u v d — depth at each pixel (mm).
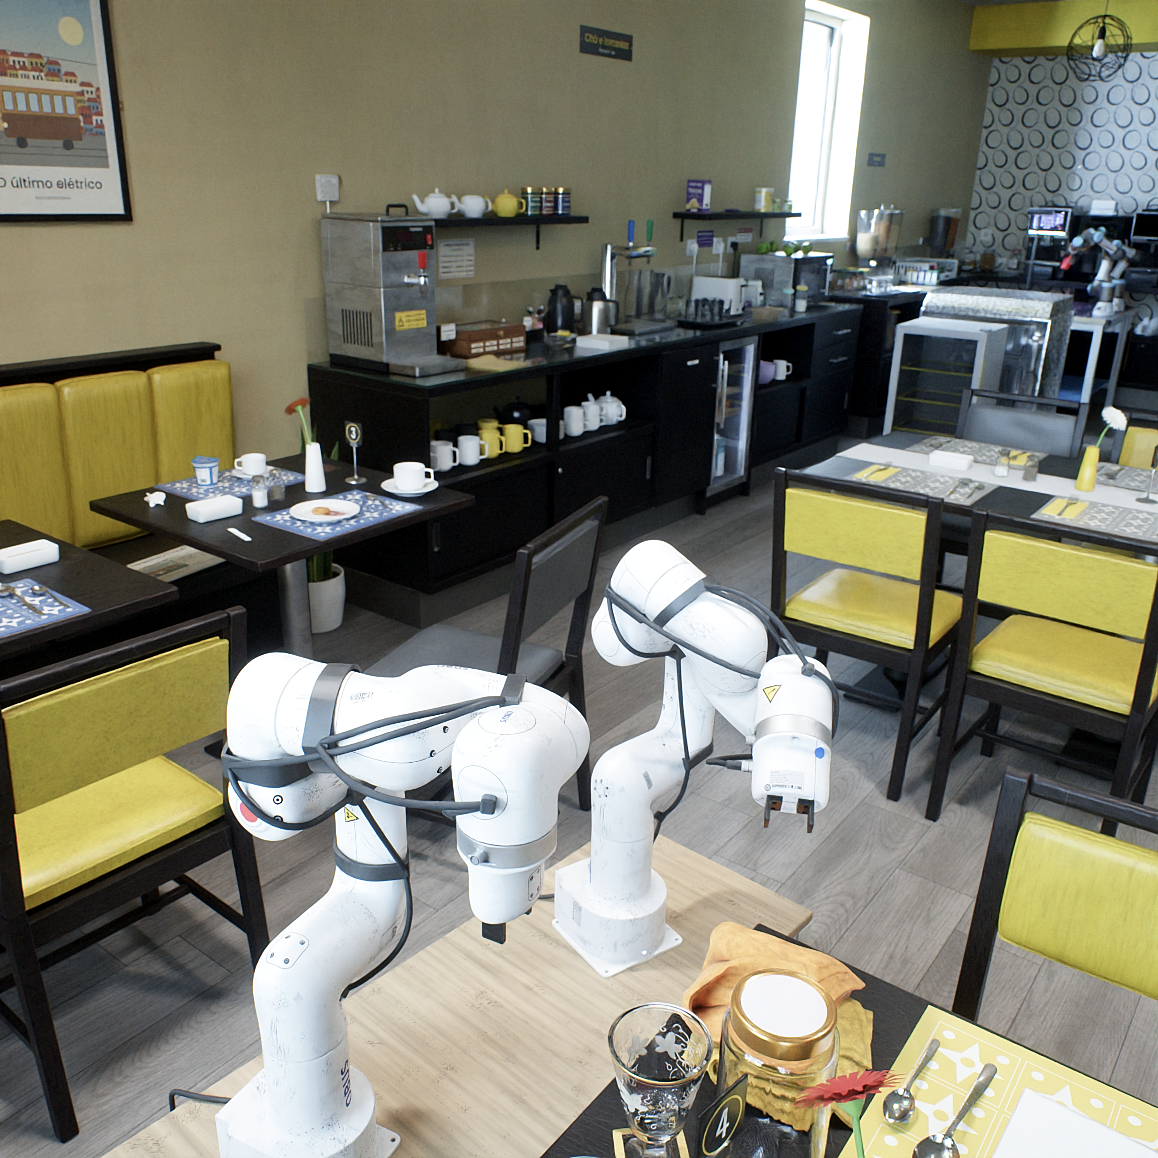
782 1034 845
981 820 2812
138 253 3255
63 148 2995
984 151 8886
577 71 4663
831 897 2492
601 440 4426
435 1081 1188
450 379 3688
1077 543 5038
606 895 1361
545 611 2338
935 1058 1057
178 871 1920
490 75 4253
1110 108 8263
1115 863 1308
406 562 3825
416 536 3755
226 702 1863
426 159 4089
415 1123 1134
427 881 2507
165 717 1770
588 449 4367
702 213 5437
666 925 1438
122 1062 1978
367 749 803
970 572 2559
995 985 2232
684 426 4904
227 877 2500
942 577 4229
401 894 1060
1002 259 8973
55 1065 1775
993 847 1396
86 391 3056
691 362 4820
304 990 962
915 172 7932
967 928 2401
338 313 3793
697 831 2729
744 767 1049
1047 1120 988
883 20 6922
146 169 3213
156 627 3091
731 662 1113
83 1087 1922
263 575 3318
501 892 800
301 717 835
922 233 8327
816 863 2615
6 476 2945
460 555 3918
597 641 1254
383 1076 1192
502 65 4293
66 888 1787
